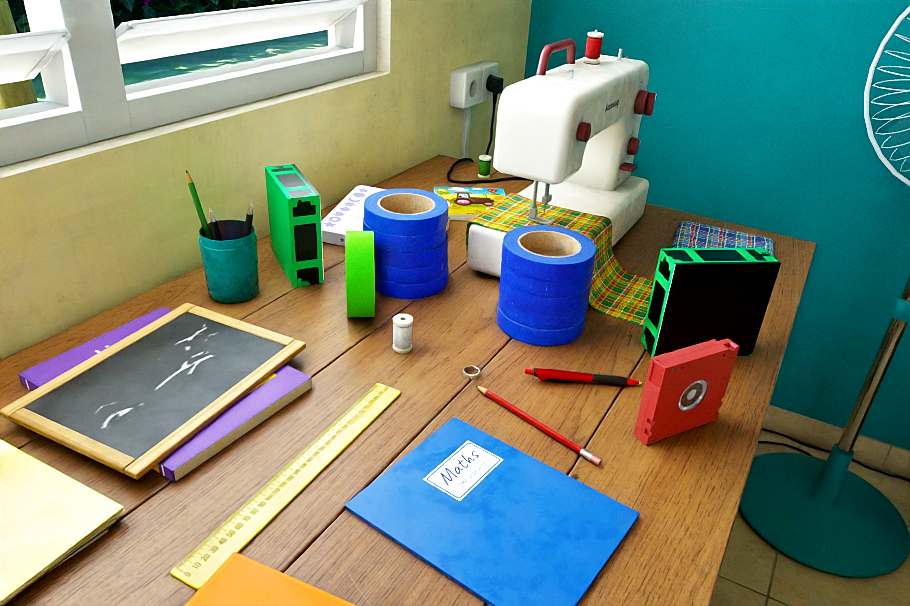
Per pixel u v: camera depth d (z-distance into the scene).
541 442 0.750
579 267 0.863
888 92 1.523
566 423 0.780
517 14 1.776
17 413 0.708
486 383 0.837
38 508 0.613
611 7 1.734
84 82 0.866
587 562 0.609
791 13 1.552
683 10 1.657
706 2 1.626
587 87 0.968
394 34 1.346
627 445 0.753
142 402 0.737
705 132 1.745
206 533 0.619
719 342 0.752
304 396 0.795
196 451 0.687
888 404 1.797
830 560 1.566
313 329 0.919
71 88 0.866
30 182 0.814
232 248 0.922
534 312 0.891
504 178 1.456
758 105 1.661
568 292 0.877
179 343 0.836
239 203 1.117
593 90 0.969
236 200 1.109
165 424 0.709
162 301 0.959
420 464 0.703
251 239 0.940
